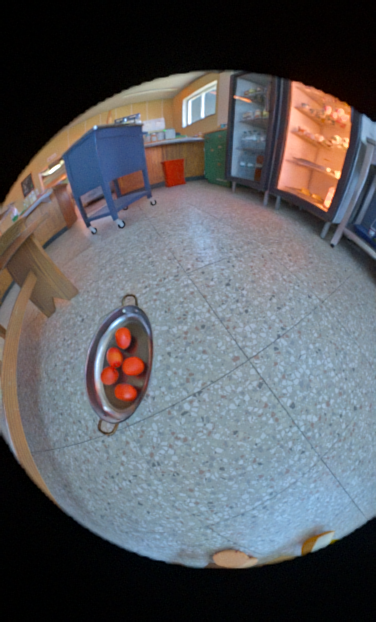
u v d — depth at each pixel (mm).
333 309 508
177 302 494
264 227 818
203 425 311
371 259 842
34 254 214
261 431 304
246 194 1302
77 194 471
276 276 578
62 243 932
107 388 331
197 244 677
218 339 432
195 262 602
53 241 1107
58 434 193
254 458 265
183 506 170
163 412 321
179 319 461
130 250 668
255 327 456
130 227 837
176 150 1240
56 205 737
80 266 630
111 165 426
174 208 992
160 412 320
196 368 387
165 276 558
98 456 210
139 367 341
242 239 715
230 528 117
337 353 412
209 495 200
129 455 241
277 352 416
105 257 651
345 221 590
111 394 324
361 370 375
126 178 1249
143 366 354
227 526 124
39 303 347
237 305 495
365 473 147
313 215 1149
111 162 407
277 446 280
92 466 179
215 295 514
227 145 783
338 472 195
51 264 316
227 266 595
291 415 323
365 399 318
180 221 834
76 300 493
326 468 217
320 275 608
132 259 623
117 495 141
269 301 509
